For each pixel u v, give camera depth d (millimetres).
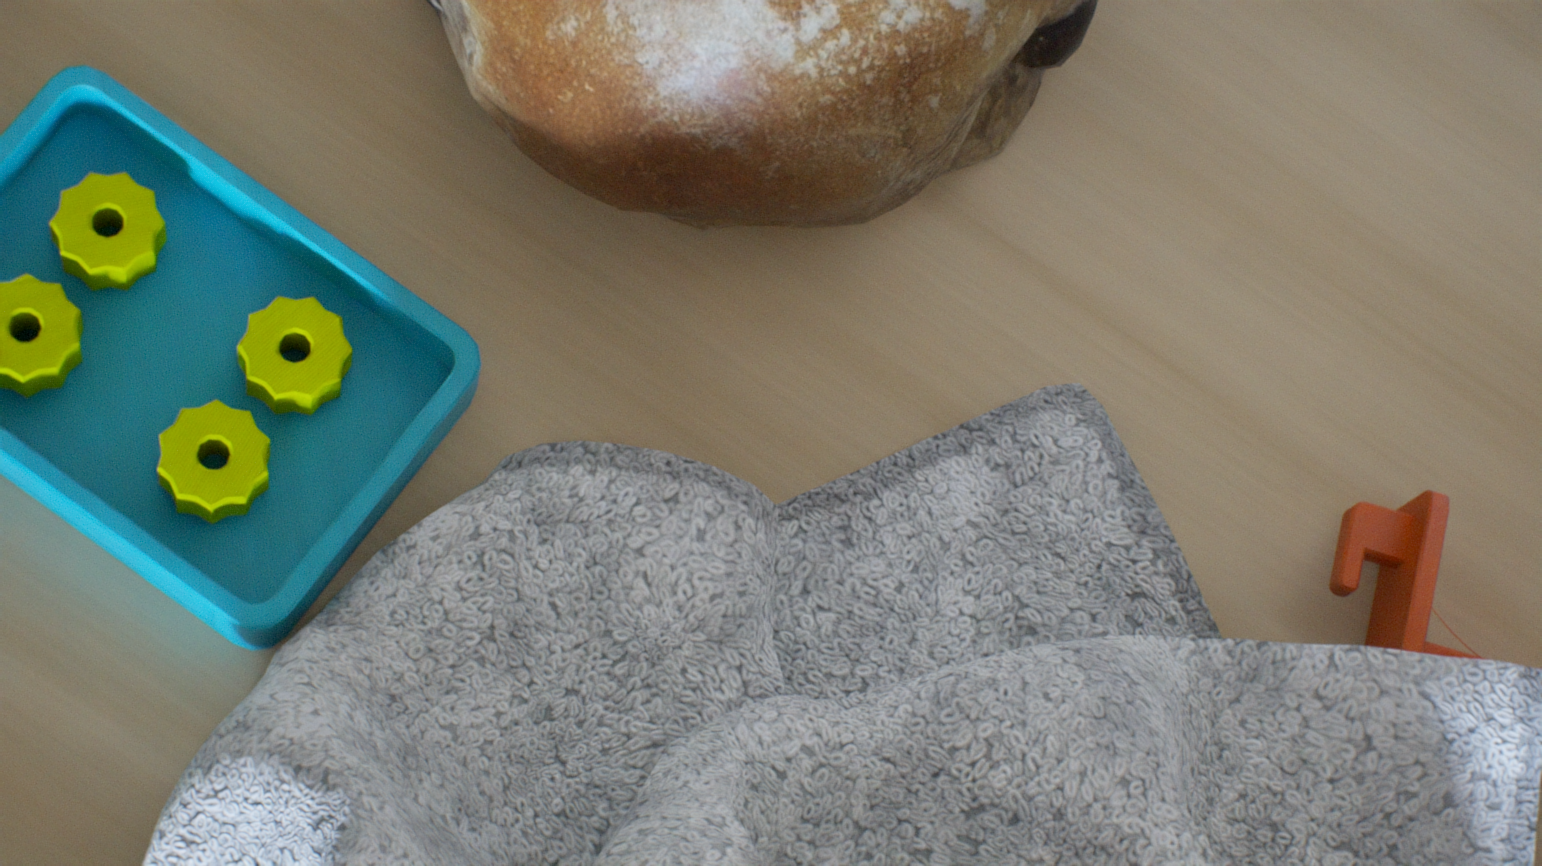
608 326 508
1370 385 520
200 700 485
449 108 514
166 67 511
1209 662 489
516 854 475
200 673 486
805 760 460
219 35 513
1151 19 532
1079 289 518
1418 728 480
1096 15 531
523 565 482
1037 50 511
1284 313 521
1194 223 524
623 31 473
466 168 512
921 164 498
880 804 464
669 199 494
